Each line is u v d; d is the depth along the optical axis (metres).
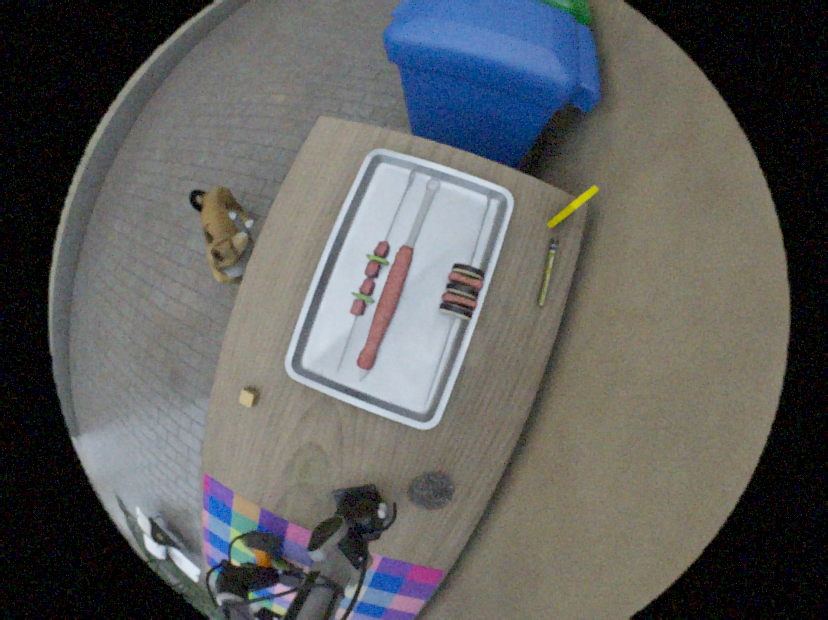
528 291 0.499
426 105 0.716
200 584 1.168
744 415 0.109
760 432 0.073
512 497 0.444
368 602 0.460
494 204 0.504
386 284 0.472
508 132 0.725
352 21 1.413
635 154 0.383
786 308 0.064
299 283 0.500
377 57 1.383
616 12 0.353
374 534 0.382
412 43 0.473
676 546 0.107
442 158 0.513
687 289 0.231
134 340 1.292
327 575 0.265
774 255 0.088
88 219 1.340
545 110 0.579
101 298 1.309
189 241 1.322
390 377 0.488
